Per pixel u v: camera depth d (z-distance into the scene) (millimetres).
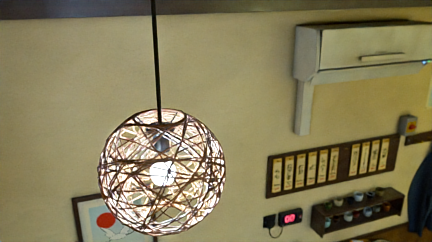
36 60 1614
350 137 2435
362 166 2525
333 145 2385
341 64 1955
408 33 2050
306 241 2614
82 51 1669
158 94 820
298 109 2167
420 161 2772
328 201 2560
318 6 2003
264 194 2332
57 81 1673
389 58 2026
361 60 1966
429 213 2866
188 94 1923
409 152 2693
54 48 1624
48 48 1615
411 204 2897
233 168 2180
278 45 2017
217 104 2002
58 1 1552
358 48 1960
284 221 2418
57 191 1843
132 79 1792
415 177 2808
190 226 830
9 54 1569
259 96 2081
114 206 801
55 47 1624
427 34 2102
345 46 1926
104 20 1659
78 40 1648
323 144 2370
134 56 1759
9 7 1497
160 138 842
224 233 2320
